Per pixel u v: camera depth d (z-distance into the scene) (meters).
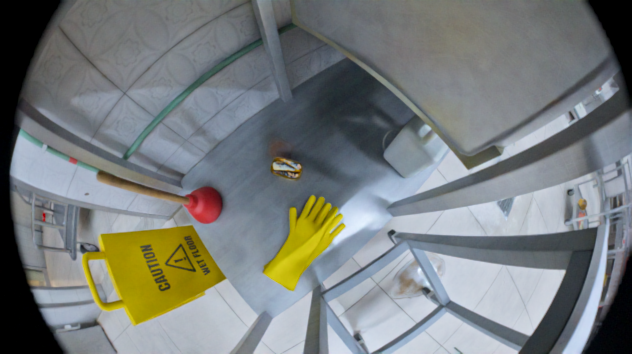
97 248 0.632
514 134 0.151
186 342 0.571
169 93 0.369
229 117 0.630
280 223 0.576
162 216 0.696
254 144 0.645
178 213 0.766
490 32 0.101
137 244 0.363
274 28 0.385
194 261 0.538
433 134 0.377
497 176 0.164
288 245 0.535
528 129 0.130
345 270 0.720
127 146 0.349
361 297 0.687
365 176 0.618
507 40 0.091
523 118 0.126
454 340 0.592
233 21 0.345
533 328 0.494
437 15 0.135
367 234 0.569
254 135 0.655
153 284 0.332
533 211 0.769
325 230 0.553
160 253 0.427
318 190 0.605
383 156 0.638
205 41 0.338
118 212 0.433
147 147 0.419
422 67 0.209
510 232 0.742
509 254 0.173
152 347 0.510
